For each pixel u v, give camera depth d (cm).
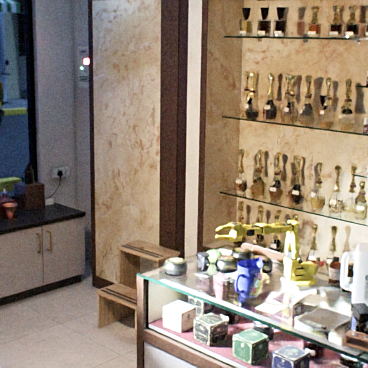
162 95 411.6
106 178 462.6
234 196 420.7
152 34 410.4
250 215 417.5
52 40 507.0
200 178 399.0
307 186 384.3
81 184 539.3
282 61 384.0
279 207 400.6
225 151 407.3
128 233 454.4
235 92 405.1
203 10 378.4
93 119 463.1
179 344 261.8
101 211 472.0
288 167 391.8
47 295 473.9
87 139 525.2
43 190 492.4
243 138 412.5
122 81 436.3
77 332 416.1
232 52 397.2
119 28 430.9
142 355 277.2
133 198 445.4
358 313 215.0
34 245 459.0
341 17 353.7
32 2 494.0
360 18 346.1
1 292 446.1
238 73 404.2
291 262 255.1
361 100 352.4
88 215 538.7
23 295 466.3
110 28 437.1
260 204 410.6
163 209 425.9
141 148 432.6
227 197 415.9
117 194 456.7
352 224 367.0
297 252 253.9
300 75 376.8
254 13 393.0
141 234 445.0
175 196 416.4
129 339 407.6
